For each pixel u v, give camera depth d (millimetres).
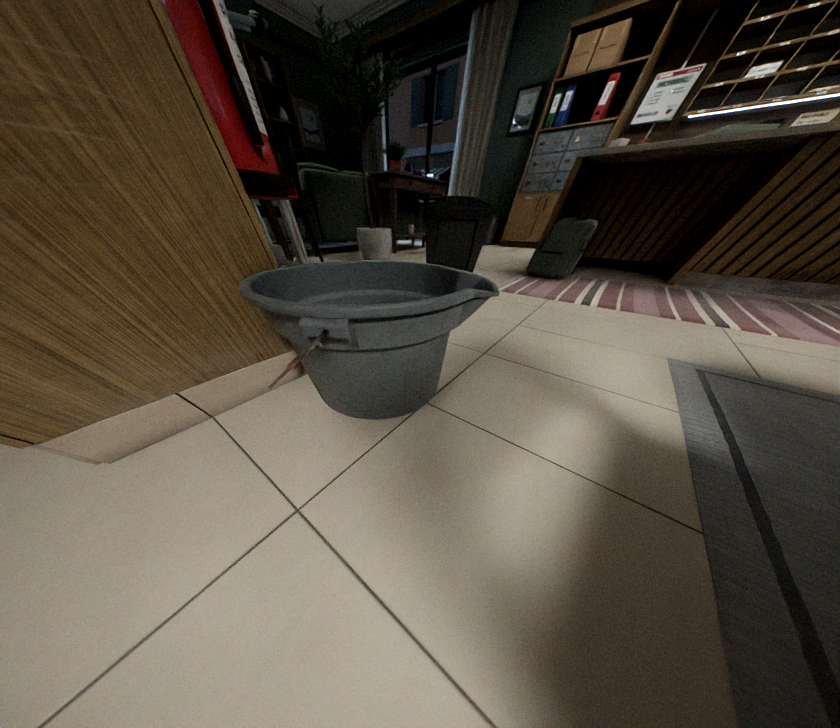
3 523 278
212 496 307
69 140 191
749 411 452
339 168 4134
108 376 290
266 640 204
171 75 209
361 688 183
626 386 522
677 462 359
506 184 3078
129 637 204
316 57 3147
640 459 363
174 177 242
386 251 1942
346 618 215
